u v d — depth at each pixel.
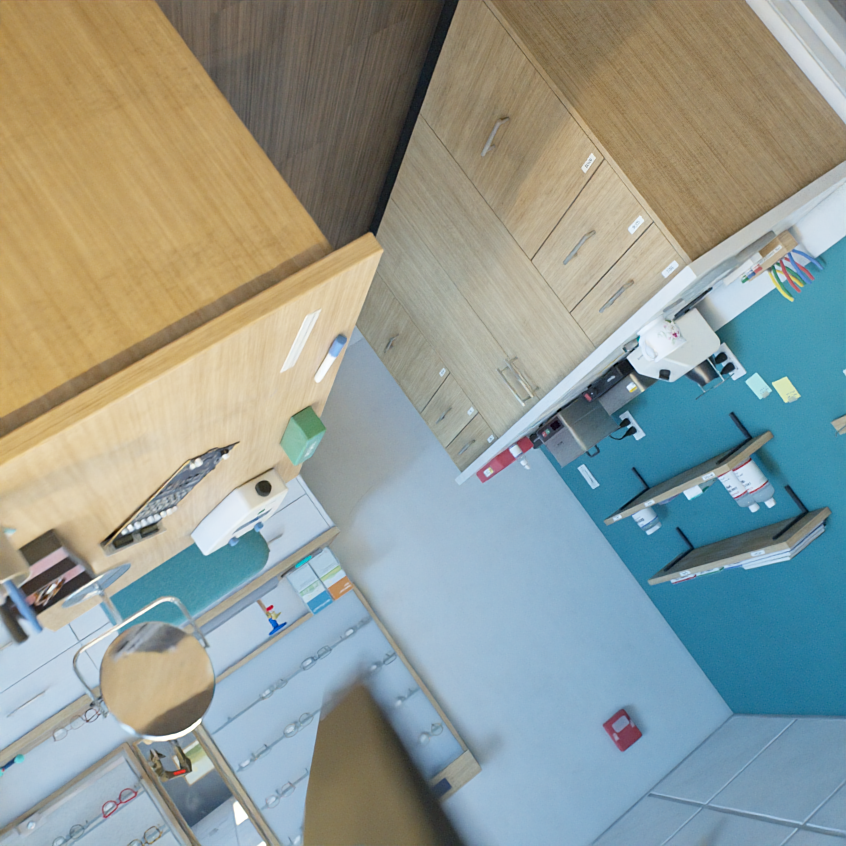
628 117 1.958
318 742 0.122
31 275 0.971
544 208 2.216
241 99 2.057
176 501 1.470
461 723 3.872
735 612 3.644
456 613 3.995
